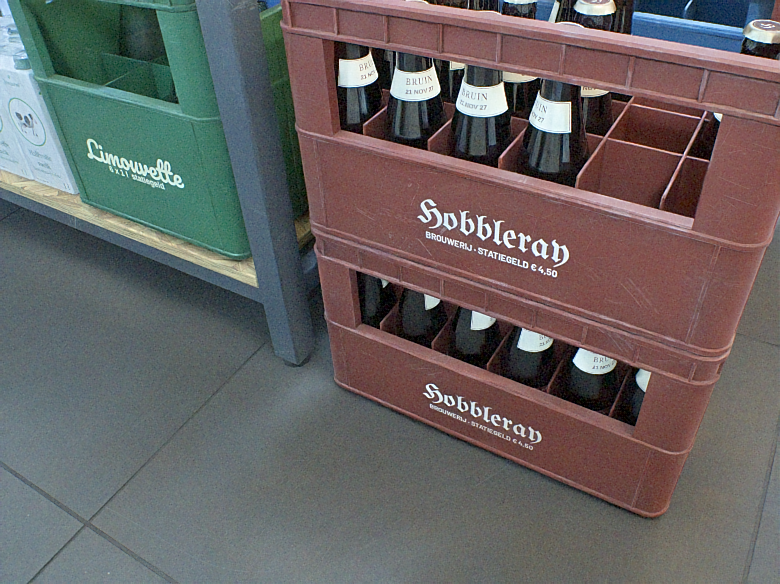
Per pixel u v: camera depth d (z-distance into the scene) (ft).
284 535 2.269
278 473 2.457
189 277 3.335
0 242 3.648
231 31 1.907
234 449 2.546
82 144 2.706
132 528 2.310
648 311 1.733
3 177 3.263
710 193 1.463
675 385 1.827
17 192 3.234
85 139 2.673
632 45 1.362
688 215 1.805
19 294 3.301
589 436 2.128
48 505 2.390
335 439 2.560
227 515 2.335
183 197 2.552
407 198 1.935
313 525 2.293
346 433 2.579
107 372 2.875
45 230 3.711
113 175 2.720
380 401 2.622
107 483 2.453
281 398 2.724
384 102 2.110
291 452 2.524
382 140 1.906
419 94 1.833
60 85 2.537
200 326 3.065
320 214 2.170
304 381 2.787
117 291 3.281
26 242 3.634
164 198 2.626
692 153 1.846
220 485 2.428
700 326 1.677
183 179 2.484
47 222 3.771
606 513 2.270
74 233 3.674
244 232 2.551
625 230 1.629
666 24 2.312
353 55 2.127
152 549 2.248
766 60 1.276
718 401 2.600
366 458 2.489
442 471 2.431
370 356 2.485
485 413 2.332
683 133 1.912
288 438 2.573
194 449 2.553
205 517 2.332
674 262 1.609
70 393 2.793
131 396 2.767
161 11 2.034
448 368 2.286
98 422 2.671
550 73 1.492
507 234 1.824
